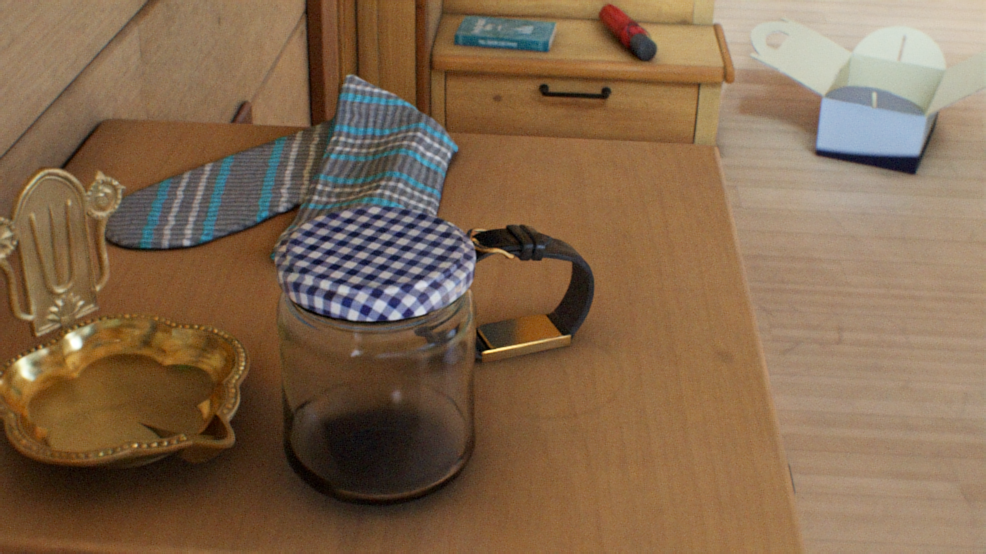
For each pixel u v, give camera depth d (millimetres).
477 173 686
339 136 697
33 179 474
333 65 1414
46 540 430
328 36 1374
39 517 439
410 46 2385
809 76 2727
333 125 727
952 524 1711
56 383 494
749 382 521
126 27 790
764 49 2759
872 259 2348
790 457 1832
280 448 477
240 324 550
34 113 648
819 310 2187
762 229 2440
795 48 2813
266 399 503
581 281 538
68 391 489
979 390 1988
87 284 511
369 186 649
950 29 3500
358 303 403
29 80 639
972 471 1811
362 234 437
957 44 3394
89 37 719
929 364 2049
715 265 605
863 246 2391
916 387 1992
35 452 440
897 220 2487
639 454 478
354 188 653
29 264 486
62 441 462
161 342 512
